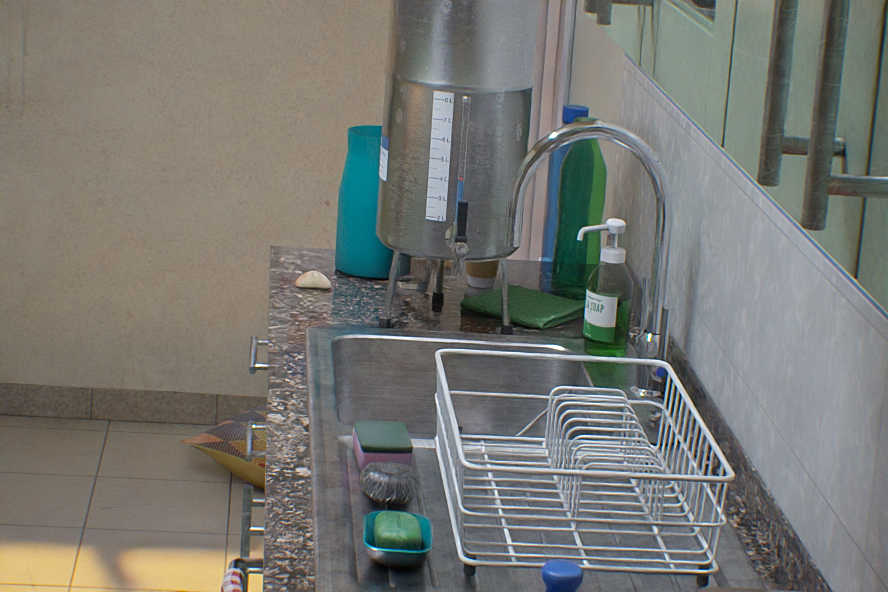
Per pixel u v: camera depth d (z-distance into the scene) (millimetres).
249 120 5307
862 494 2047
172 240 5362
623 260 3026
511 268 3526
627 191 3431
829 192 978
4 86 5236
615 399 2615
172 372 5444
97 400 5435
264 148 5327
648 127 3271
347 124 5331
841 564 2107
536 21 3056
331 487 2451
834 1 955
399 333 3089
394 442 2532
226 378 5459
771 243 2455
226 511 4900
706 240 2811
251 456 3306
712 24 1422
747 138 1286
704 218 2830
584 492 2447
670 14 1551
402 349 3076
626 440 2561
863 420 2055
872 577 2002
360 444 2525
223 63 5268
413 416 3095
